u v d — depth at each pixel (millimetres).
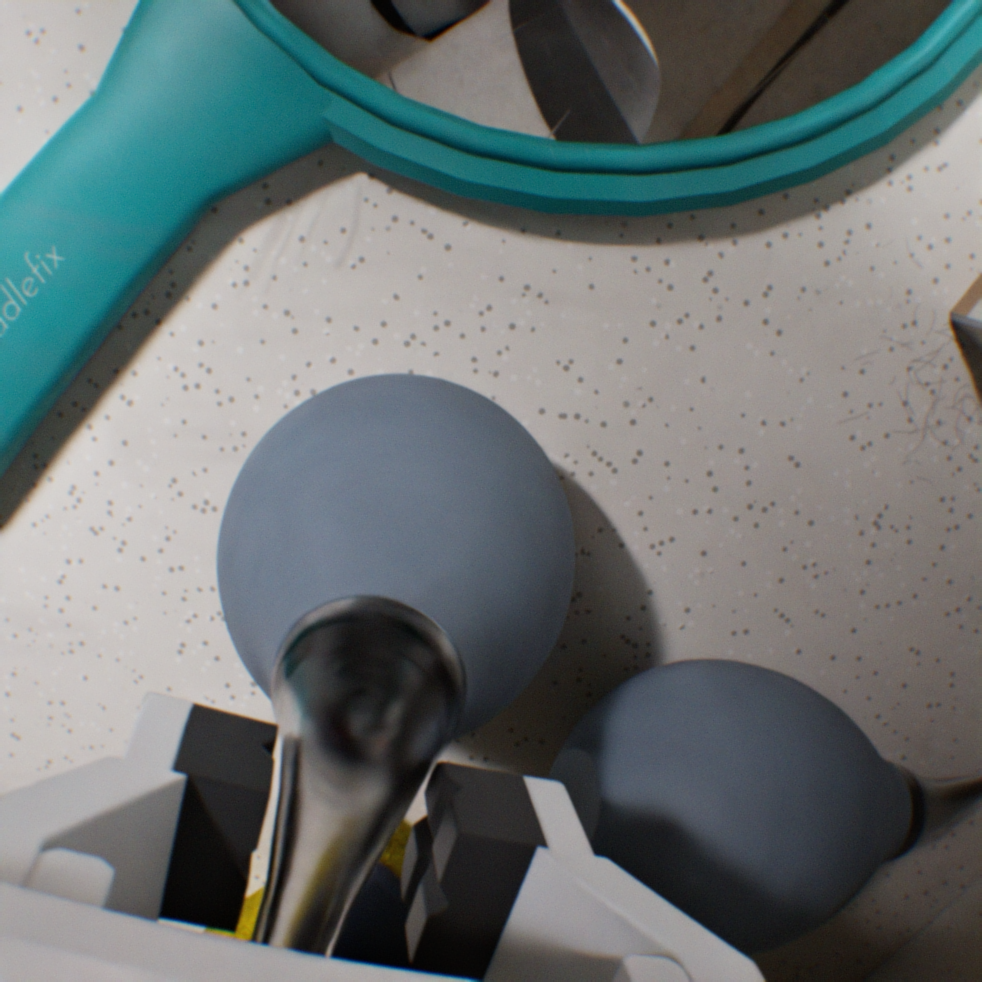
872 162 177
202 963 51
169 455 192
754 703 167
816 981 239
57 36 166
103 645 205
